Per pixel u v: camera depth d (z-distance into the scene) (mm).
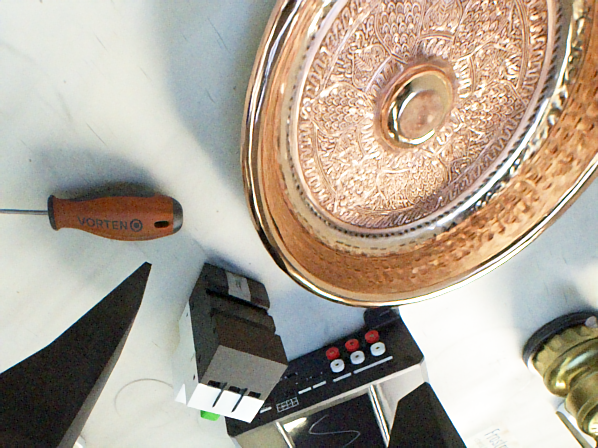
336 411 381
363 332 395
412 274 336
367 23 261
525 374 452
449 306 391
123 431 456
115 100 275
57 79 266
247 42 263
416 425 131
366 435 404
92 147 289
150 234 302
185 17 254
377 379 362
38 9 248
